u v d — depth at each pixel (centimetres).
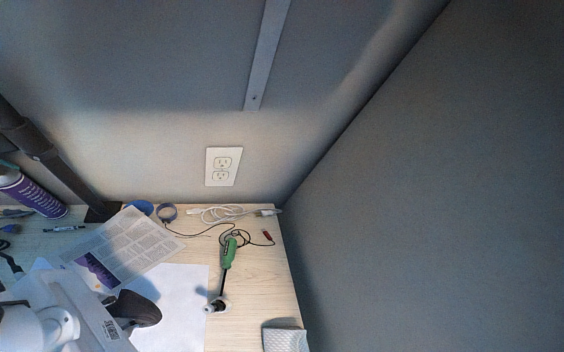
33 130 25.7
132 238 45.0
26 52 21.5
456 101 16.4
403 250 20.6
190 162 37.7
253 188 45.8
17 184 35.5
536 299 12.5
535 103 12.5
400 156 20.9
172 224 46.8
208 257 42.4
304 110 27.6
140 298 31.2
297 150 34.7
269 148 34.3
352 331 27.6
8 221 48.3
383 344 22.9
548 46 12.0
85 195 39.5
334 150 31.2
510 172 13.5
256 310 36.8
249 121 29.3
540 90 12.3
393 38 20.2
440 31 17.4
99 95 25.8
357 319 26.7
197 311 36.9
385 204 22.6
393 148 21.7
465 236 15.8
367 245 25.1
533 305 12.6
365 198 25.4
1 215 47.0
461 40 16.0
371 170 24.5
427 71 18.4
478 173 15.1
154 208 49.4
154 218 47.8
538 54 12.4
